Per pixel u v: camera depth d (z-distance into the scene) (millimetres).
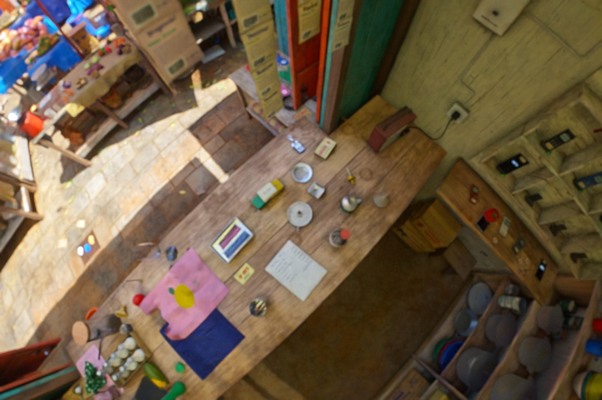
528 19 417
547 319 814
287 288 857
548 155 589
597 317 574
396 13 689
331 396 1435
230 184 988
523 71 539
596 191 525
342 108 1067
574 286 794
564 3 310
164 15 184
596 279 600
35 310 1477
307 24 353
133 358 671
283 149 1042
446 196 988
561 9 326
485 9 468
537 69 496
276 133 1866
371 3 547
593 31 293
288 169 1013
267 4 267
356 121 1097
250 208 957
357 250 912
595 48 312
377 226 942
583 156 483
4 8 2944
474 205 977
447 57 736
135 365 699
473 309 1509
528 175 753
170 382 724
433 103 964
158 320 803
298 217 947
